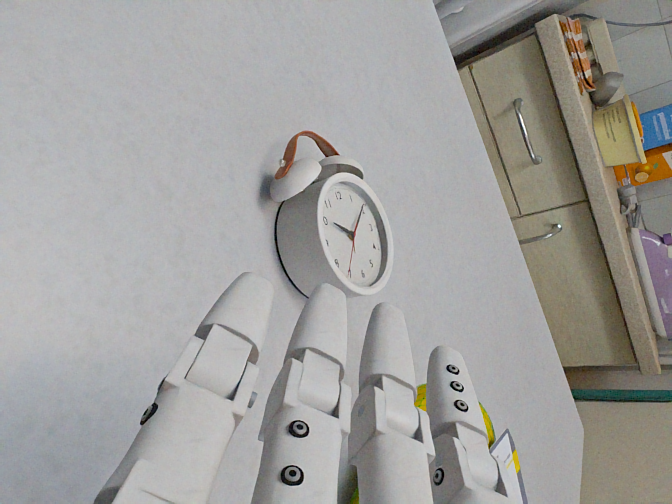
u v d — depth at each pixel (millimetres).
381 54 407
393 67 422
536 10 762
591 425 1067
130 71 195
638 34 1074
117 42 193
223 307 89
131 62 196
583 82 816
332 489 67
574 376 1205
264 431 80
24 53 161
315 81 310
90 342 158
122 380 164
